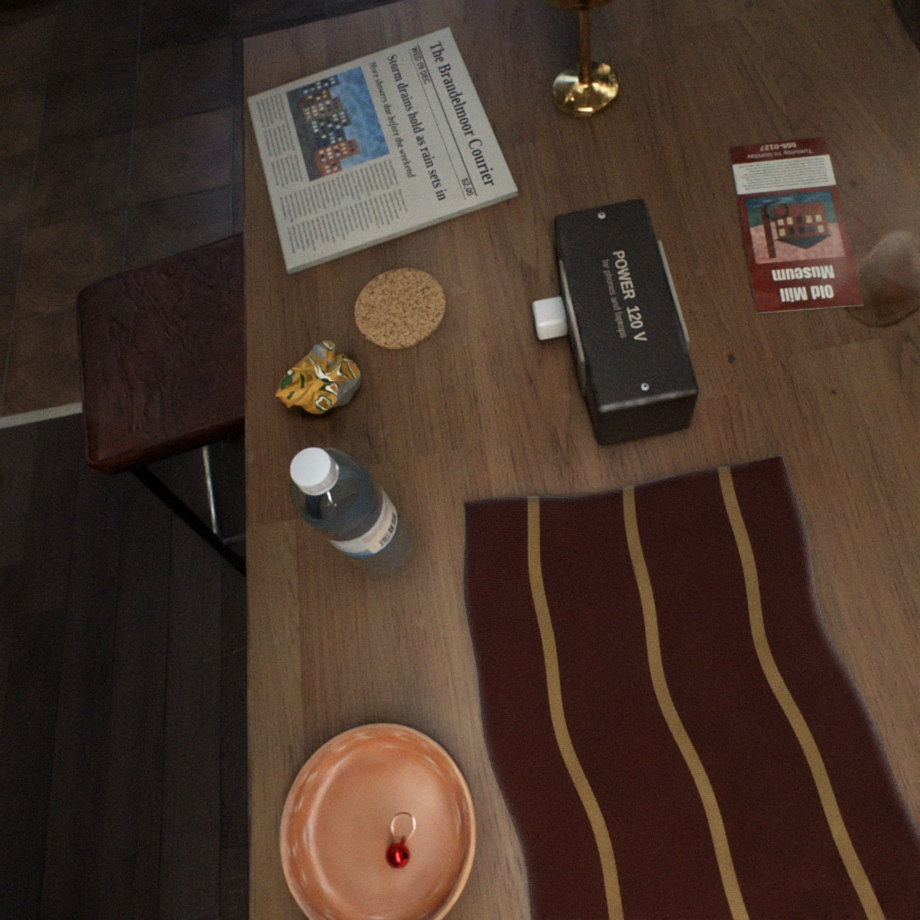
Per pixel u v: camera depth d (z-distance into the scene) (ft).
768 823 1.920
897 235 2.519
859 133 2.700
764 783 1.955
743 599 2.136
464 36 3.193
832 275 2.488
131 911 4.878
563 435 2.422
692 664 2.092
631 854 1.939
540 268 2.683
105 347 3.944
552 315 2.396
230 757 5.161
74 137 7.813
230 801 5.050
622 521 2.274
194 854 4.954
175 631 5.569
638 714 2.062
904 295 2.431
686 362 2.175
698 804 1.960
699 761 1.996
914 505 2.174
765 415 2.346
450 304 2.682
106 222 7.277
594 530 2.277
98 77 8.123
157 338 3.911
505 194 2.799
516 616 2.213
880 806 1.894
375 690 2.202
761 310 2.478
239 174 7.256
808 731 1.984
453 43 3.146
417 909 1.940
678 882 1.900
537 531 2.302
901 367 2.339
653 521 2.261
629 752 2.031
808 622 2.085
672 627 2.139
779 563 2.157
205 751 5.200
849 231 2.552
